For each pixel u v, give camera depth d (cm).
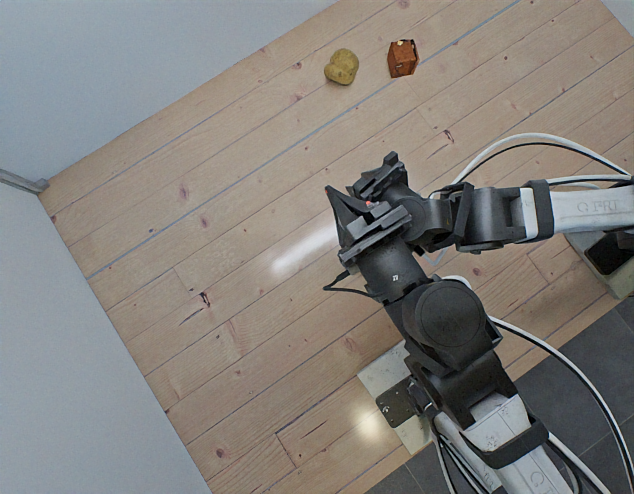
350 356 77.6
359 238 34.2
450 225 43.9
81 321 69.6
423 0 89.1
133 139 84.5
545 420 155.7
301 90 86.0
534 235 43.5
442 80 86.2
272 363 77.5
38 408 49.7
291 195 82.5
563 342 77.9
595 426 155.3
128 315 78.9
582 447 154.1
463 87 86.0
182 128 84.8
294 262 80.4
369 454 74.9
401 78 86.3
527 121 84.8
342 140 84.3
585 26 88.0
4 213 68.5
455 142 84.1
